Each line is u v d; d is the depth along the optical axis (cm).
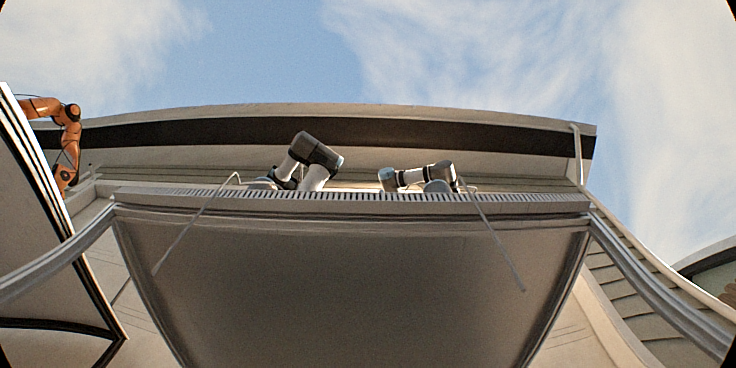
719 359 33.4
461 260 78.9
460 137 326.7
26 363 111.8
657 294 42.4
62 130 313.5
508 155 334.0
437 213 71.1
